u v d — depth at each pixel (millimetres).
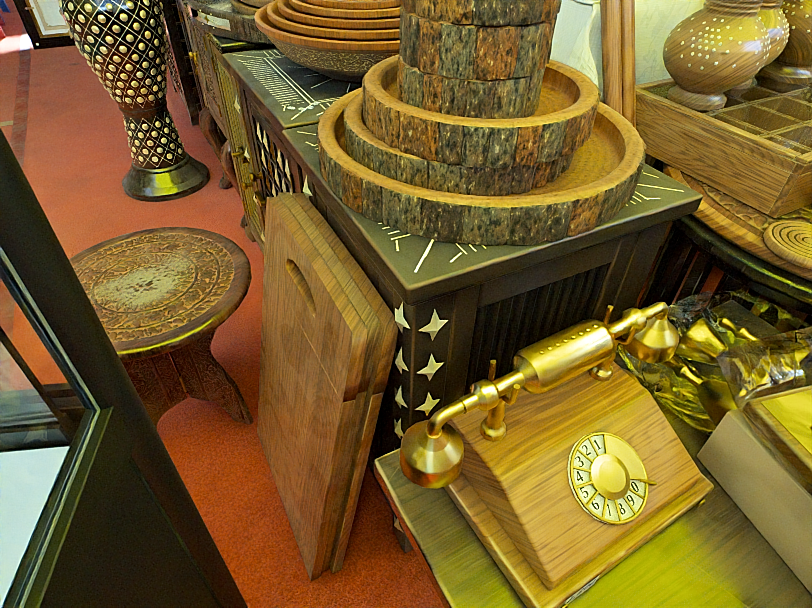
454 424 424
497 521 414
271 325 770
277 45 744
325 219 665
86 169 1766
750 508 433
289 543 828
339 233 628
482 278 465
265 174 995
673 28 683
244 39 919
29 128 2009
